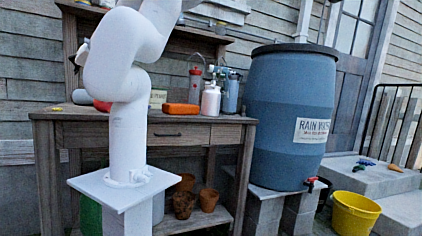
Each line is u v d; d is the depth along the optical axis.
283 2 1.589
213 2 1.313
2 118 1.033
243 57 1.554
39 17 1.016
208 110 0.965
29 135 1.097
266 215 1.196
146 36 0.386
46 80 1.074
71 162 1.121
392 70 2.441
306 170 1.139
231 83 1.088
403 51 2.455
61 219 0.787
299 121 1.058
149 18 0.420
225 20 1.401
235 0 1.395
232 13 1.411
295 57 1.036
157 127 0.849
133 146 0.493
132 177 0.498
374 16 2.182
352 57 2.126
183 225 1.044
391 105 2.389
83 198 0.881
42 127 0.675
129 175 0.501
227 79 0.987
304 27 1.597
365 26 2.194
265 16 1.558
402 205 1.615
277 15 1.592
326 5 1.780
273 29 1.604
